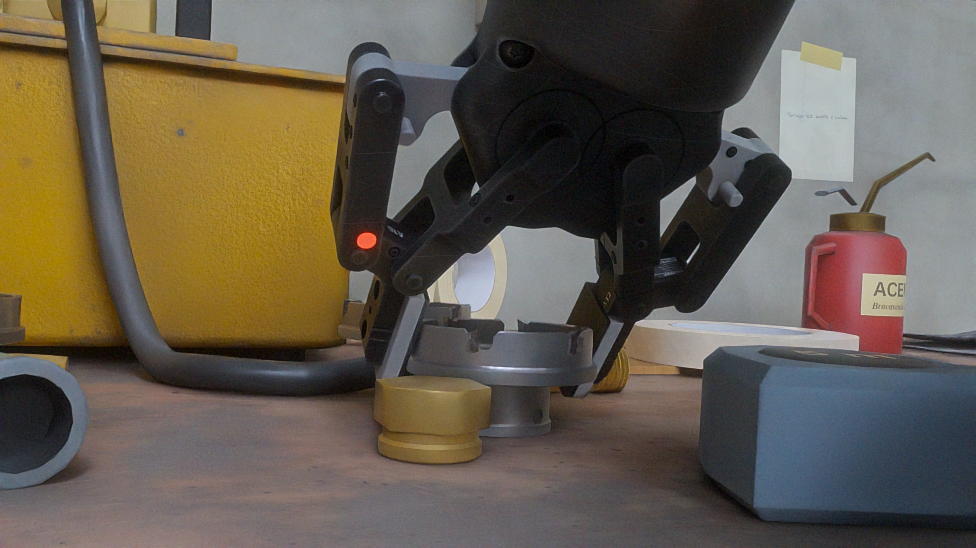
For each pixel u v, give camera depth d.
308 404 0.313
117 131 0.386
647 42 0.203
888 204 0.876
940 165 0.900
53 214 0.378
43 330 0.378
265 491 0.196
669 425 0.306
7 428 0.200
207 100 0.400
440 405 0.228
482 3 0.696
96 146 0.366
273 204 0.412
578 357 0.269
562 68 0.214
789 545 0.175
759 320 0.822
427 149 0.699
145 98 0.390
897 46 0.875
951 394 0.189
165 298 0.396
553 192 0.252
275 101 0.411
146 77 0.390
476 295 0.615
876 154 0.869
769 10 0.207
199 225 0.400
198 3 0.475
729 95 0.220
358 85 0.222
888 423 0.188
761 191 0.269
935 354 0.685
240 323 0.408
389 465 0.226
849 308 0.636
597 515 0.190
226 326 0.406
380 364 0.282
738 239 0.279
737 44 0.208
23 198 0.374
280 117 0.412
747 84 0.224
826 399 0.188
